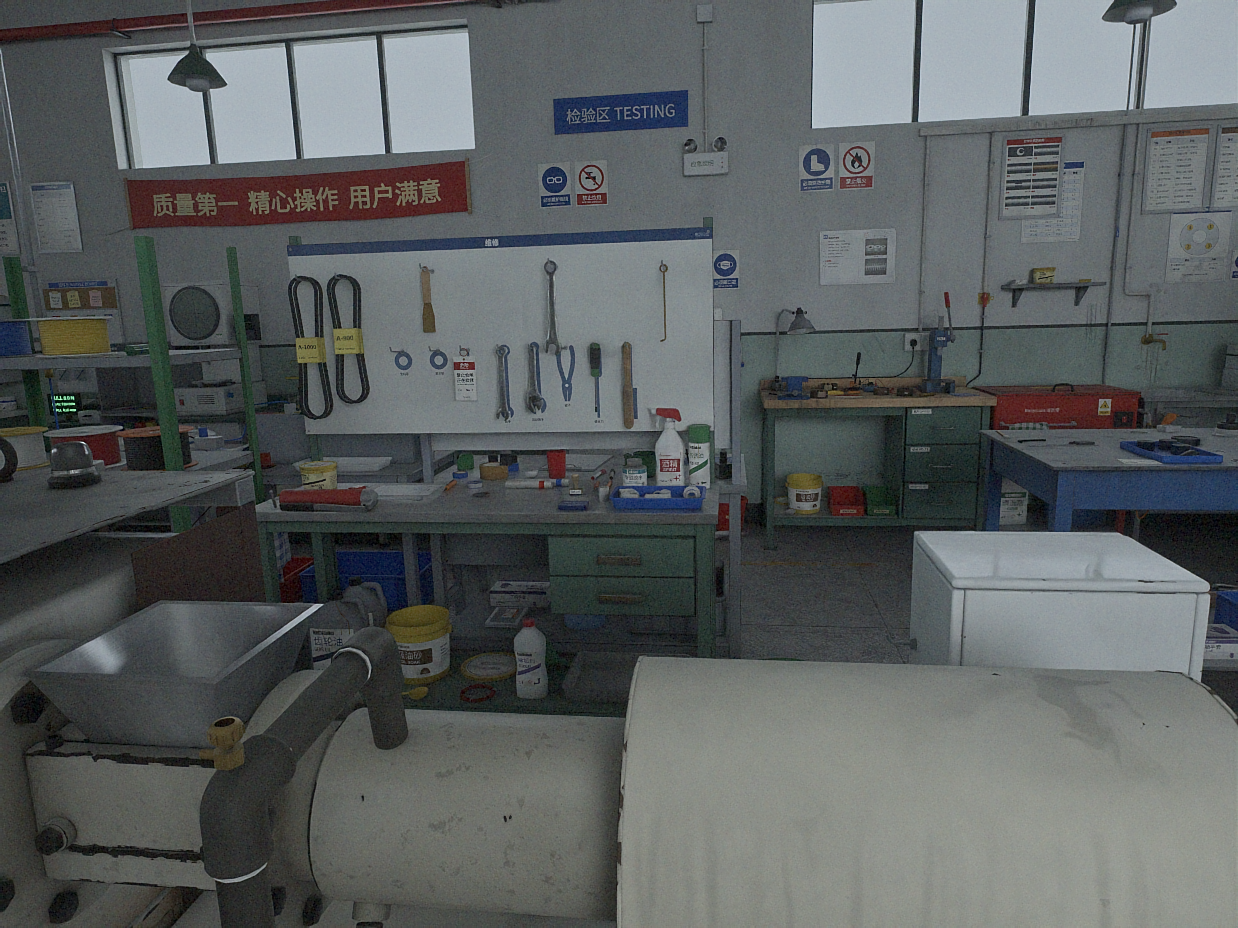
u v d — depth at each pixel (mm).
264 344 5358
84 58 5153
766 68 4628
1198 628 774
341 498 2360
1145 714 546
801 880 511
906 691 583
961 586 798
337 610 2562
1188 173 4437
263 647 673
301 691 659
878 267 4746
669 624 2954
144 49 5167
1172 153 4429
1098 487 2468
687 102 4712
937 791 519
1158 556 845
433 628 2552
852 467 4993
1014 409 4344
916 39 4586
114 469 2581
